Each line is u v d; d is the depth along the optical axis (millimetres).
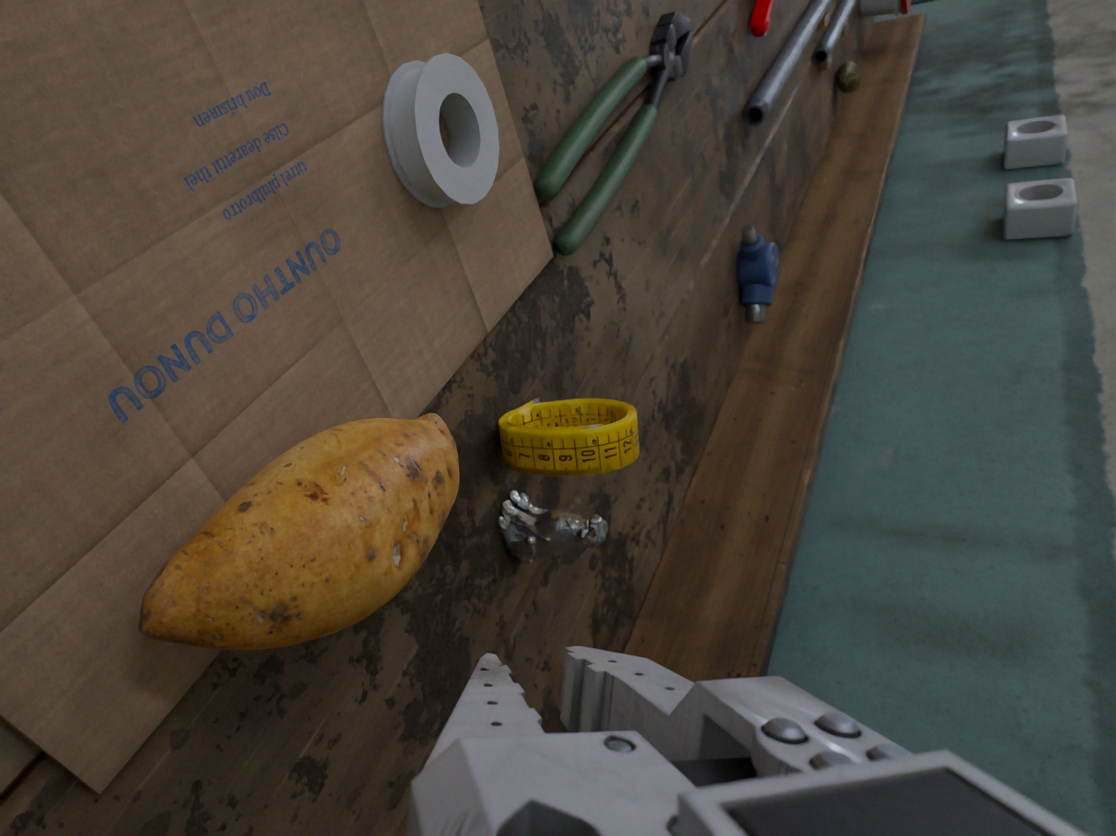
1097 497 521
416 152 269
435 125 270
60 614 180
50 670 178
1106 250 734
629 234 475
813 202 928
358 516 202
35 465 173
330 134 247
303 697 255
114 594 191
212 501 215
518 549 359
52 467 176
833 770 72
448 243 305
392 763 298
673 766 100
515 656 377
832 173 976
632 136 449
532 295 374
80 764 186
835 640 494
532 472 332
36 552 174
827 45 943
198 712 219
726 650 478
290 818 252
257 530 189
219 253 213
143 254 193
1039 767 402
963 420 614
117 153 186
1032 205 765
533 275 365
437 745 114
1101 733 406
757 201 746
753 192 731
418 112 261
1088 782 390
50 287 174
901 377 676
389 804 297
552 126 383
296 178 235
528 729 123
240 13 215
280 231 231
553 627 412
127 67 187
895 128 1030
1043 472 551
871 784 69
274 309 230
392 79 269
